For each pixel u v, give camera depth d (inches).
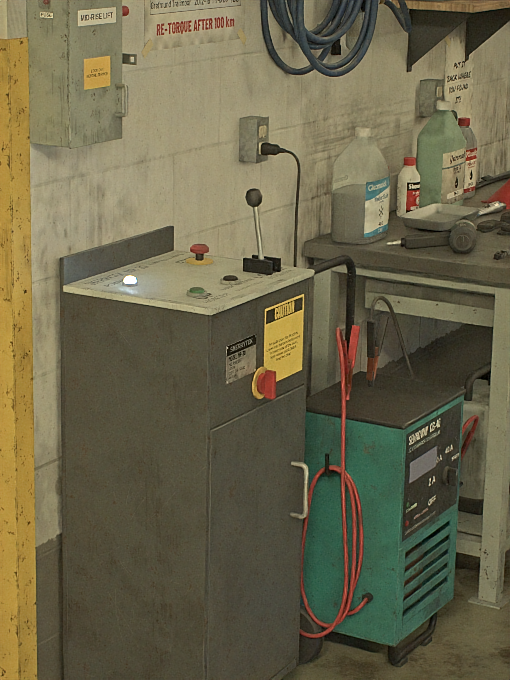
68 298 141.53
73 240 144.55
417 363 210.32
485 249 176.34
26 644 146.82
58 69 134.26
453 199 196.42
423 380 212.66
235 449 141.80
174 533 141.25
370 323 162.54
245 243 169.64
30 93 136.09
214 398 137.77
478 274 169.47
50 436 145.78
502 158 224.49
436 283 173.88
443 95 205.45
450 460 164.89
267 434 146.25
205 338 135.63
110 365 140.85
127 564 144.40
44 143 136.45
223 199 164.77
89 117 136.78
